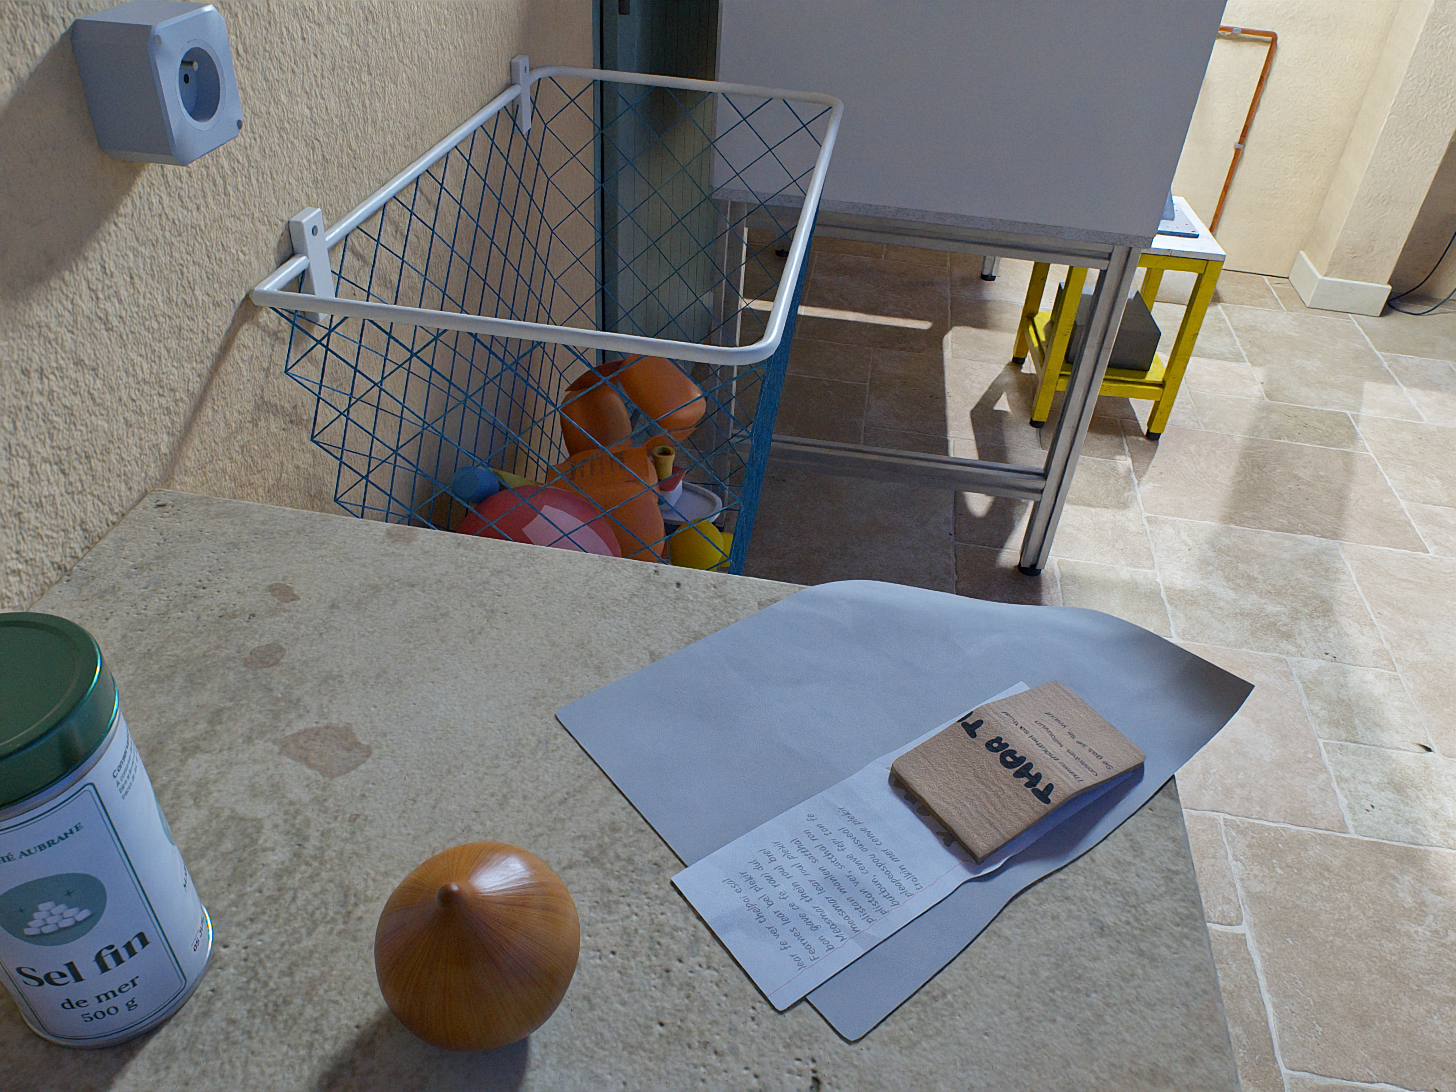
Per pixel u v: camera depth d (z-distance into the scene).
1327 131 3.167
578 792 0.483
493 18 1.089
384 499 1.003
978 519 2.245
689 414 1.305
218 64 0.583
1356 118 3.132
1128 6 1.470
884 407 2.597
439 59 0.975
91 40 0.529
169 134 0.553
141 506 0.630
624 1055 0.388
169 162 0.569
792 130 1.637
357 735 0.501
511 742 0.504
